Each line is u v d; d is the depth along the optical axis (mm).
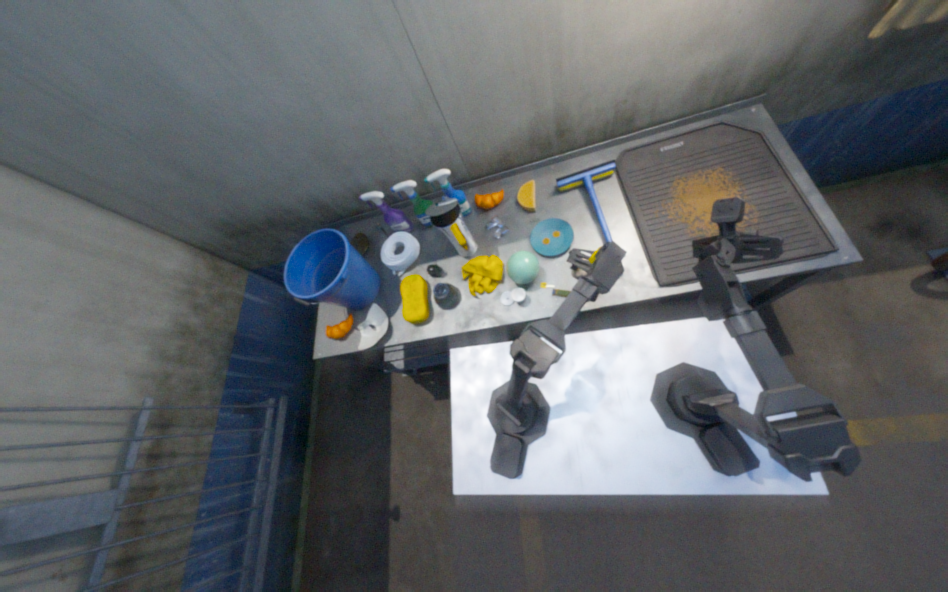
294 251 1144
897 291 1415
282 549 1697
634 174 1134
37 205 1092
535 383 1016
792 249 902
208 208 1318
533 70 924
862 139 1329
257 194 1272
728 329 552
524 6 777
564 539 1453
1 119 901
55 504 935
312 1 728
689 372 895
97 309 1186
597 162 1203
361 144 1101
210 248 1581
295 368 2005
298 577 1733
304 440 1966
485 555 1521
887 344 1362
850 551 1187
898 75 1062
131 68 816
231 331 1657
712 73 989
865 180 1589
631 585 1332
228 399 1577
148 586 1175
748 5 824
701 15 835
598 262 699
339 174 1218
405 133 1078
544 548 1463
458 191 1196
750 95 1076
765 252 593
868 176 1577
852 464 443
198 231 1449
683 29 862
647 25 844
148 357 1304
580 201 1166
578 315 1538
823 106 1150
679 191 1059
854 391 1340
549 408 969
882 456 1249
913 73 1061
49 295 1079
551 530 1479
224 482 1488
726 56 943
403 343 1180
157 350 1338
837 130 1267
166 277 1421
